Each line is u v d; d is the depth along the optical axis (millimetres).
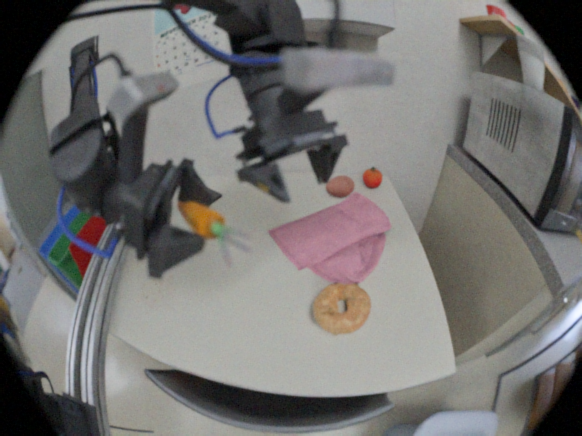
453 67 344
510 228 278
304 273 380
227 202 569
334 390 220
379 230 412
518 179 242
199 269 392
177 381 232
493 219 344
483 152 362
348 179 523
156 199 158
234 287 360
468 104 413
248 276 379
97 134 96
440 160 582
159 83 108
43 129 392
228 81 491
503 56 198
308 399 368
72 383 109
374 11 222
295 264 384
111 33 236
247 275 380
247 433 581
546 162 137
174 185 180
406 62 389
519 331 380
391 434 457
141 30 291
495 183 327
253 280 372
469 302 416
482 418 225
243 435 570
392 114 516
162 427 509
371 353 257
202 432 548
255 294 349
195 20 321
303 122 193
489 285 341
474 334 354
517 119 192
